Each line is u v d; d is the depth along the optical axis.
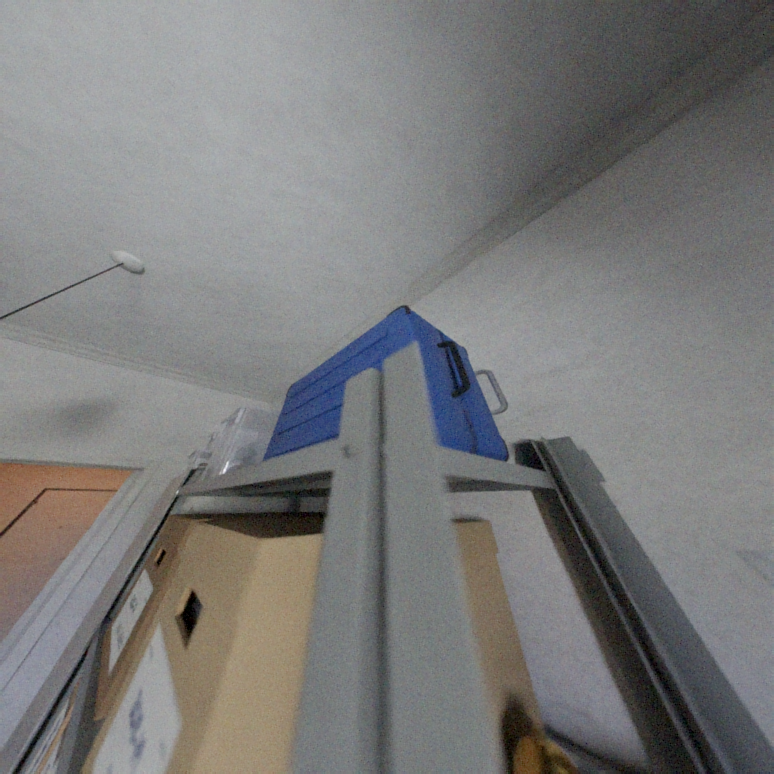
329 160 0.666
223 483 0.343
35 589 2.816
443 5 0.459
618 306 0.436
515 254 0.726
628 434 0.339
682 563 0.256
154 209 0.778
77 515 3.294
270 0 0.454
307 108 0.578
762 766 0.180
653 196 0.497
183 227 0.828
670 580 0.256
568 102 0.569
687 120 0.531
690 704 0.196
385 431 0.131
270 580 0.169
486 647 0.258
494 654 0.260
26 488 3.145
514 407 0.481
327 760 0.071
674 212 0.450
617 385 0.377
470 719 0.054
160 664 0.206
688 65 0.521
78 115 0.589
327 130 0.612
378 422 0.155
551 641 0.293
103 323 1.271
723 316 0.330
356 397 0.176
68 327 1.300
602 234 0.539
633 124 0.588
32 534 2.996
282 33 0.486
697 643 0.220
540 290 0.585
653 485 0.298
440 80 0.540
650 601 0.249
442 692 0.060
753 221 0.359
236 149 0.646
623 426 0.347
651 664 0.224
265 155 0.657
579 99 0.565
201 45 0.499
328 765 0.070
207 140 0.630
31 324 1.279
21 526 2.976
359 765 0.067
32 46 0.500
